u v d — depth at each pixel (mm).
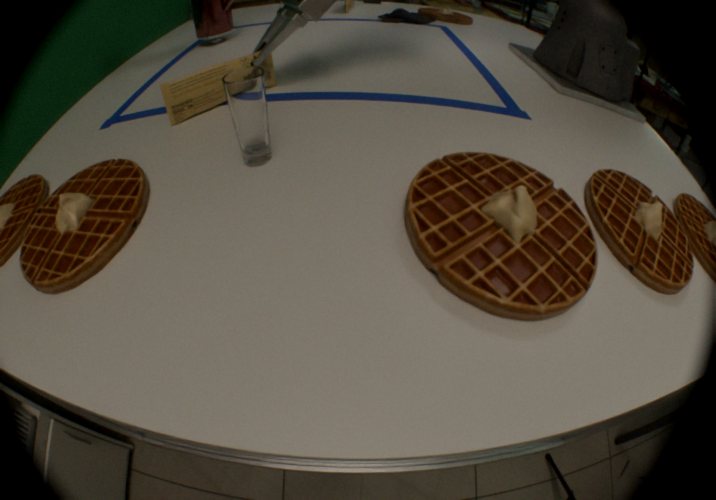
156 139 359
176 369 189
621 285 227
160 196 290
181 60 572
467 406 178
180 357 194
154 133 369
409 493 839
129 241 255
